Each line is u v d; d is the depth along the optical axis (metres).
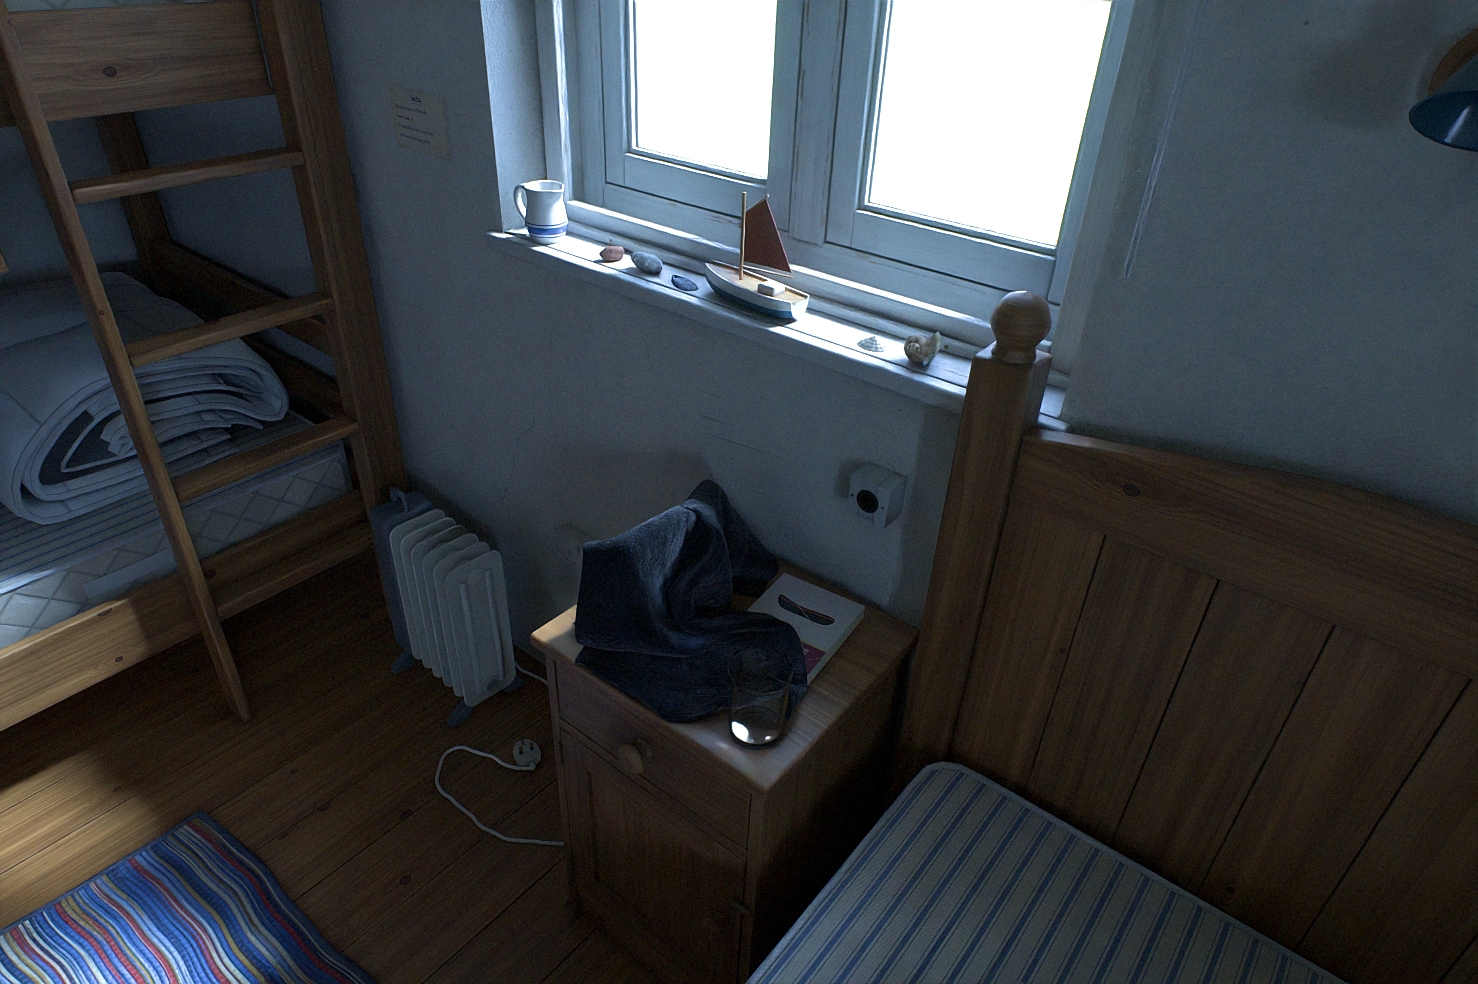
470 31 1.387
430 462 2.019
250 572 1.850
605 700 1.208
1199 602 0.955
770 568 1.308
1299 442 0.890
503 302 1.611
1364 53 0.742
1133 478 0.938
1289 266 0.836
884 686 1.265
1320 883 0.998
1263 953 1.015
